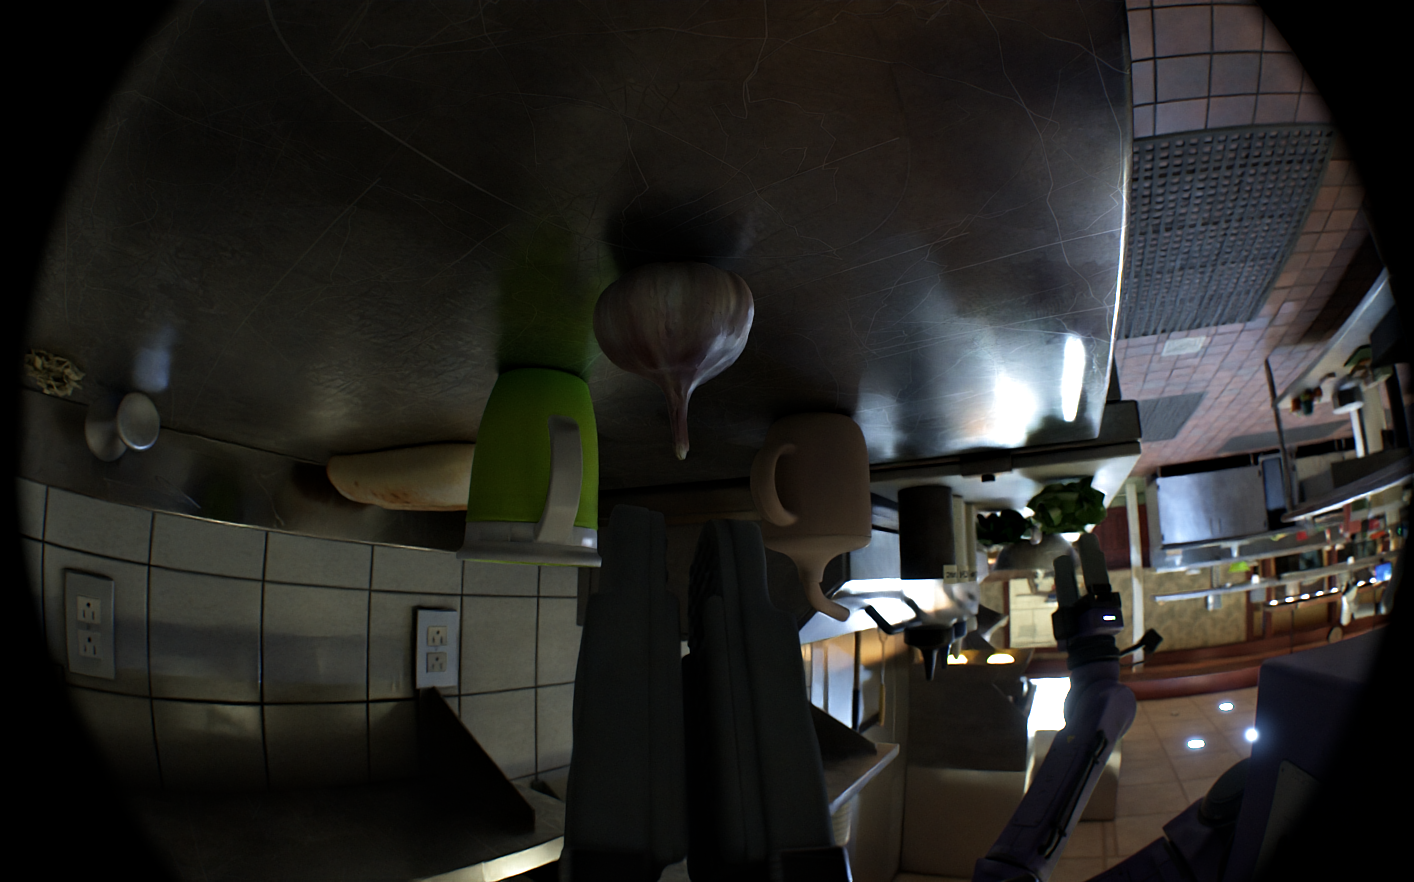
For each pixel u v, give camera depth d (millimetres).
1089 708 544
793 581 620
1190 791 2585
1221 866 247
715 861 82
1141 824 2388
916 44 109
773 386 344
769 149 149
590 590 777
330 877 368
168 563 476
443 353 293
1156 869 314
